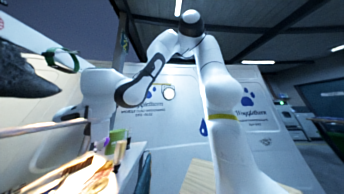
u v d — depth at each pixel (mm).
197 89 1324
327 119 1652
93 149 682
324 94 3394
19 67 175
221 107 207
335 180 1459
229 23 1741
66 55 496
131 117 1017
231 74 1489
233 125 246
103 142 315
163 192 853
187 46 373
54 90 256
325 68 3333
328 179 1457
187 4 1396
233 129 235
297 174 1137
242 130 239
